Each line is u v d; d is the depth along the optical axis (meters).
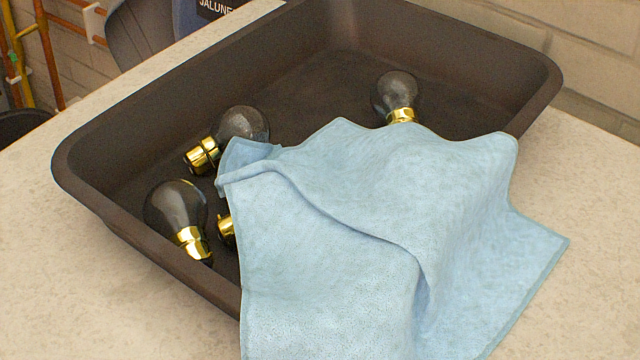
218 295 0.379
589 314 0.440
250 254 0.442
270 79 0.628
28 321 0.435
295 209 0.452
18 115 1.649
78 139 0.483
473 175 0.446
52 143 0.577
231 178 0.492
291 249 0.434
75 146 0.480
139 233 0.414
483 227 0.483
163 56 0.678
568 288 0.457
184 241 0.451
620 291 0.453
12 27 1.661
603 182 0.538
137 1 1.065
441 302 0.436
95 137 0.495
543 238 0.490
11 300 0.447
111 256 0.480
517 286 0.457
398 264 0.392
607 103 0.784
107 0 1.355
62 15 1.512
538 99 0.520
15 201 0.522
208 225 0.500
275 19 0.611
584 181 0.539
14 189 0.533
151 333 0.431
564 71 0.802
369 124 0.588
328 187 0.461
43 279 0.463
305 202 0.455
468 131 0.582
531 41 0.810
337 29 0.672
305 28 0.646
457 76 0.622
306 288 0.398
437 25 0.614
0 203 0.520
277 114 0.598
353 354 0.365
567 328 0.432
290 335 0.359
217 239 0.490
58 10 1.513
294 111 0.602
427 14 0.618
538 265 0.471
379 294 0.378
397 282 0.385
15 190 0.532
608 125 0.800
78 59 1.571
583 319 0.437
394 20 0.640
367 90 0.626
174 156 0.557
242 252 0.445
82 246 0.487
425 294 0.416
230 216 0.472
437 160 0.447
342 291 0.382
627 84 0.752
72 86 1.667
